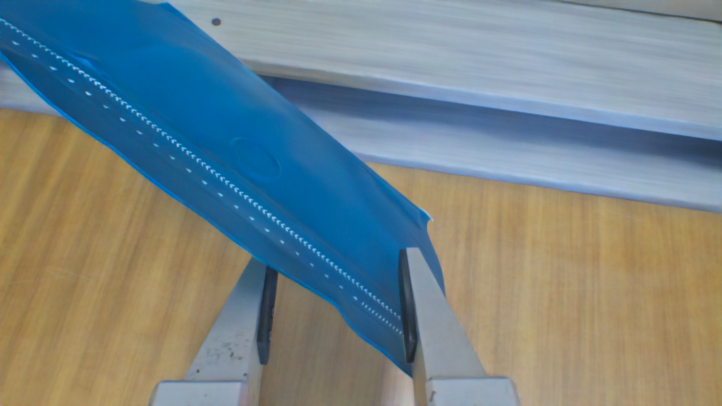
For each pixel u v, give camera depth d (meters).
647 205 0.475
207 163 0.169
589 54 0.378
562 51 0.378
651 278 0.448
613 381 0.414
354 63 0.369
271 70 0.375
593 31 0.386
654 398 0.409
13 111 0.495
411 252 0.157
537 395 0.408
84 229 0.451
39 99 0.482
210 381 0.115
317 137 0.259
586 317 0.433
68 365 0.407
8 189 0.464
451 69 0.369
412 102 0.492
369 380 0.409
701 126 0.359
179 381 0.115
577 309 0.436
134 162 0.132
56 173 0.471
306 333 0.422
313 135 0.256
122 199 0.463
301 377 0.408
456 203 0.470
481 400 0.114
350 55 0.371
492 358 0.418
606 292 0.442
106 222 0.454
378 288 0.187
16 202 0.459
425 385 0.118
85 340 0.415
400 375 0.411
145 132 0.157
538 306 0.436
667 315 0.436
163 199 0.464
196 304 0.428
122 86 0.170
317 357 0.415
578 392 0.410
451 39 0.380
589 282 0.445
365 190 0.252
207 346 0.127
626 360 0.420
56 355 0.409
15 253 0.441
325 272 0.168
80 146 0.482
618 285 0.445
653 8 0.387
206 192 0.152
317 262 0.169
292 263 0.150
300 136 0.238
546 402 0.406
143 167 0.133
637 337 0.428
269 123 0.222
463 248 0.454
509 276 0.445
